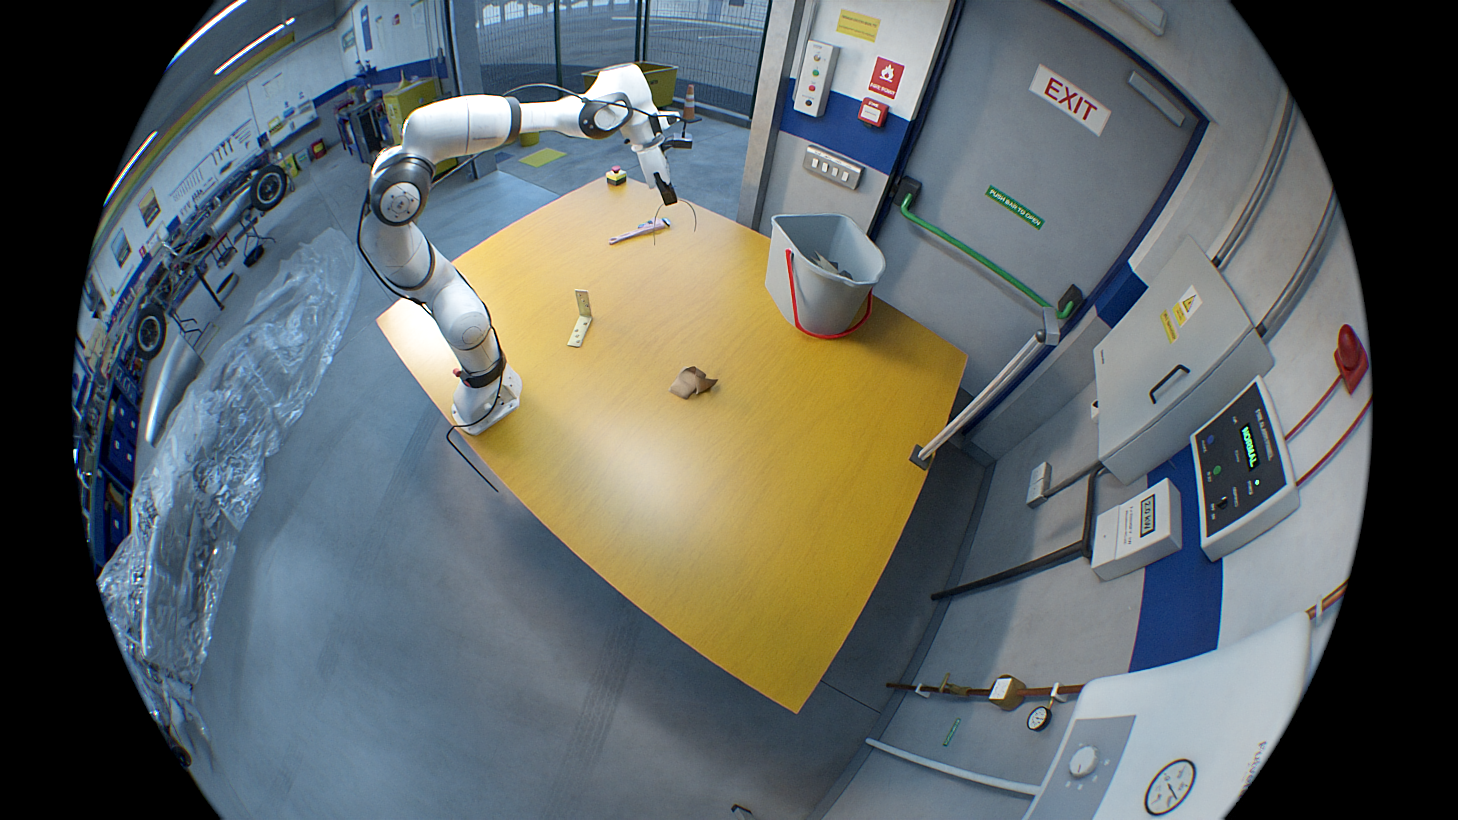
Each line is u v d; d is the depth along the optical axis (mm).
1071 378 1287
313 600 1083
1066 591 795
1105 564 632
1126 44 377
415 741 904
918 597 1523
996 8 644
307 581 1119
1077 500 985
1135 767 134
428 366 1041
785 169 1537
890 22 841
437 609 1255
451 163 3058
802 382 1156
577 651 1284
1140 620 460
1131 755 156
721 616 794
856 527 935
